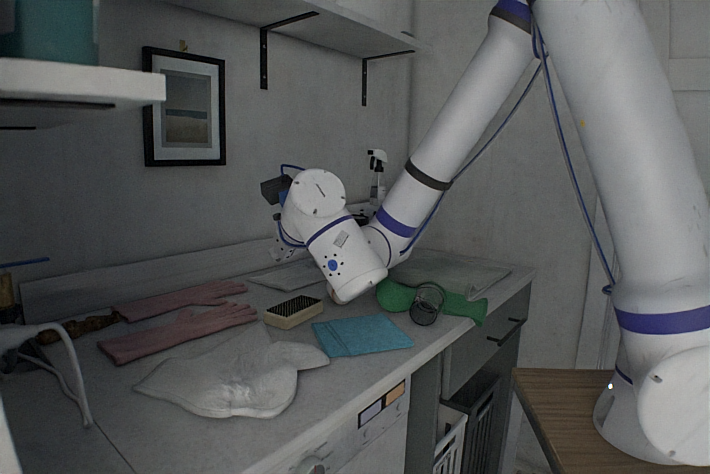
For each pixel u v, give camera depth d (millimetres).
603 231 1320
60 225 795
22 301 737
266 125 1175
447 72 1622
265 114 1168
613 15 417
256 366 595
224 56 1042
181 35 944
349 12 1039
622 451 611
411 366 680
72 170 801
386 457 779
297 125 1267
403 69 1681
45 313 772
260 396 525
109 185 864
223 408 499
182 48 939
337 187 710
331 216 690
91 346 687
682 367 404
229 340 718
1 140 693
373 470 746
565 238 1416
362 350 689
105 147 847
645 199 427
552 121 1394
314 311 855
